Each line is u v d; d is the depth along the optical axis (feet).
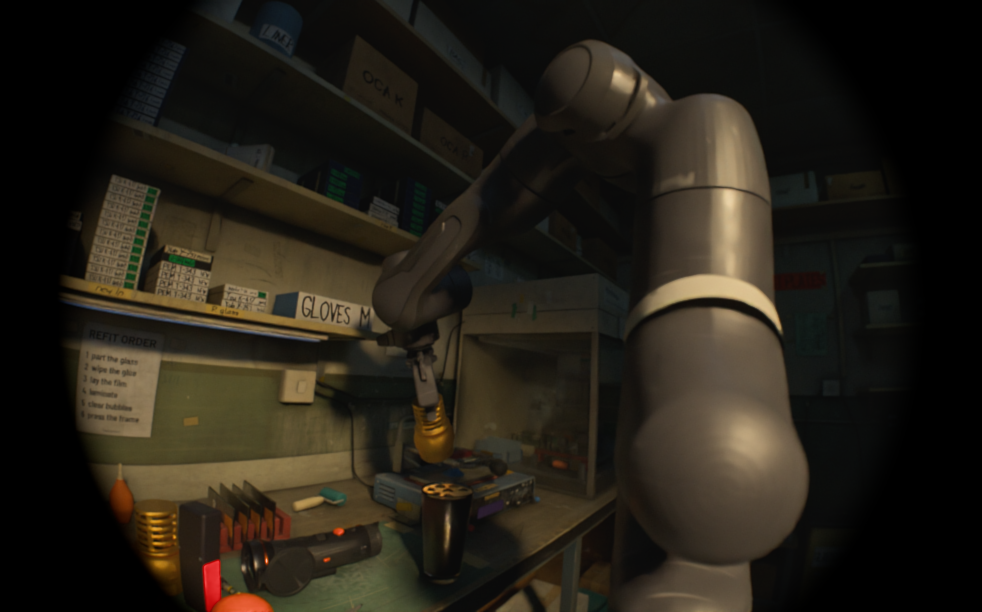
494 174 1.602
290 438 3.225
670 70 5.445
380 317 1.898
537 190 1.552
